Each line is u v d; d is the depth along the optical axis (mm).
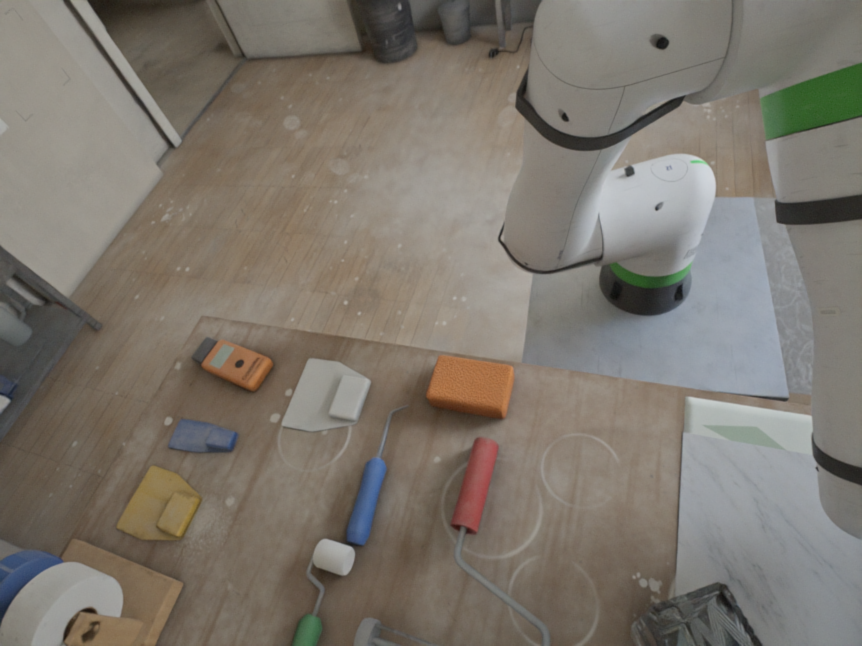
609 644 517
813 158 361
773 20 316
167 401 836
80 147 2333
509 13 2697
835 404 415
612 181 710
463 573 588
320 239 2176
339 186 2349
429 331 1776
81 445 1863
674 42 329
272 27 3080
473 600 570
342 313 1916
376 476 651
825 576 504
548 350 873
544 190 531
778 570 516
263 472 721
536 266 732
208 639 612
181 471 754
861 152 338
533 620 516
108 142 2459
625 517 580
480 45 2756
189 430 790
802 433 583
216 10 3142
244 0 2985
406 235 2066
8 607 565
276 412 773
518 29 2758
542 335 892
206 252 2315
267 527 675
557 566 569
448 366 705
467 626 557
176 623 632
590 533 579
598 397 666
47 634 520
